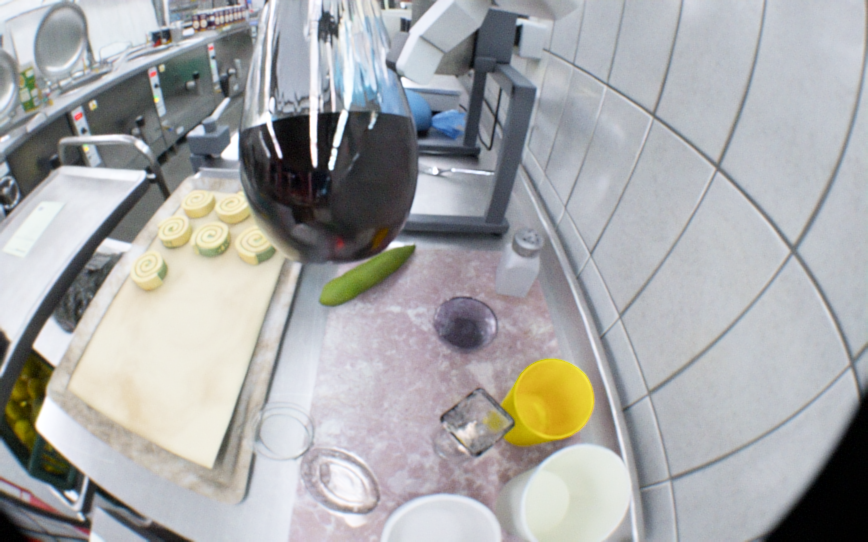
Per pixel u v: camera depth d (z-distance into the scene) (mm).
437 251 477
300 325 358
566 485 177
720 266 156
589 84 386
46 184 566
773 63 97
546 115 538
